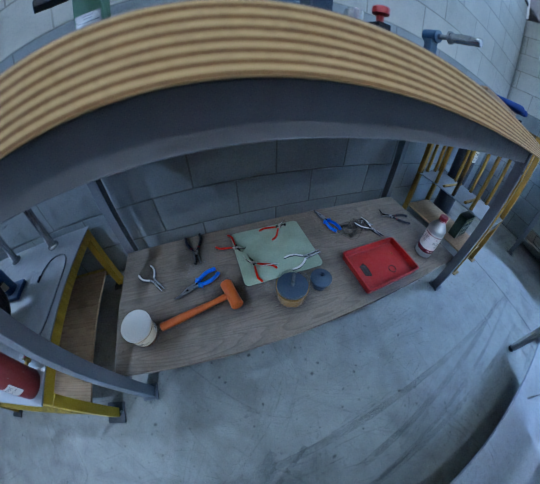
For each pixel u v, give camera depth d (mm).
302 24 60
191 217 982
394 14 494
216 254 851
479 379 586
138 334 512
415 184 1213
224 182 917
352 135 166
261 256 843
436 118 174
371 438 516
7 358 194
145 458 424
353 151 1026
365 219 1040
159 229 955
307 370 723
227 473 437
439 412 534
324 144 944
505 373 561
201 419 572
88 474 297
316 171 1049
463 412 503
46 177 91
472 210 863
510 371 558
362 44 71
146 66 54
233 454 490
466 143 222
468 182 1757
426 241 804
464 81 95
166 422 543
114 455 397
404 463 421
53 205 610
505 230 1421
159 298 690
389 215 1058
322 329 847
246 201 1037
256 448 512
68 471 265
